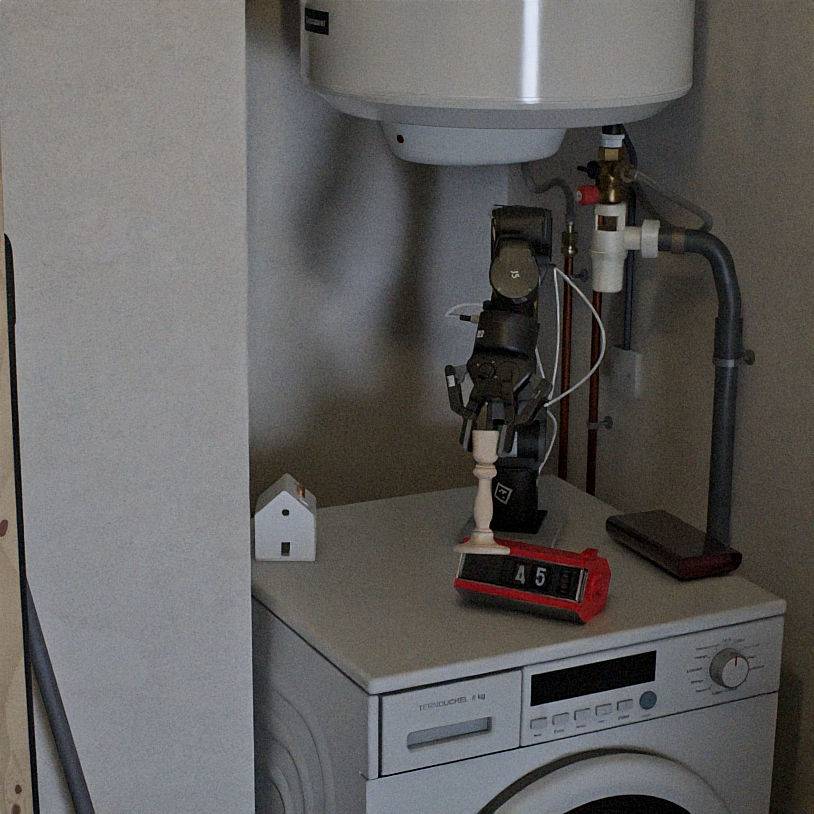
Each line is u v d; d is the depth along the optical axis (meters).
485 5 2.484
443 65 2.515
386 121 2.623
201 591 2.581
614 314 3.121
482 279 3.395
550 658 2.477
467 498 3.016
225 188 2.457
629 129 3.021
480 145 2.681
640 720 2.569
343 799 2.481
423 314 3.362
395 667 2.406
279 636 2.606
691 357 2.946
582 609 2.527
